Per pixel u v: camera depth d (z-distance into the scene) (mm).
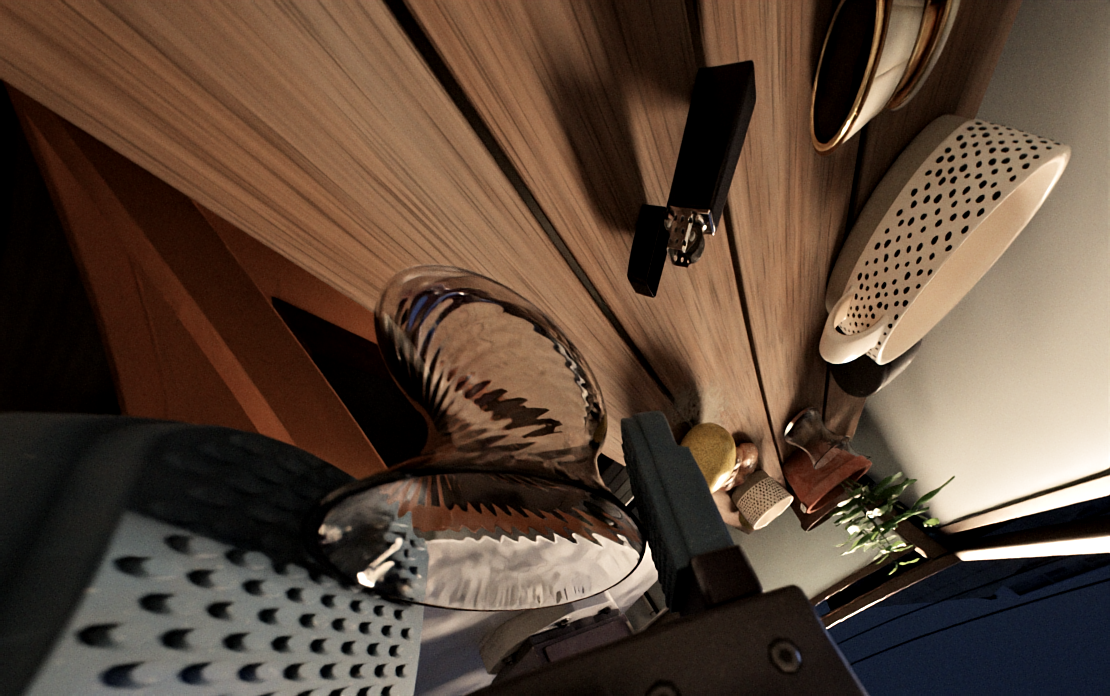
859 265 282
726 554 51
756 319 288
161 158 135
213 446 57
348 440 314
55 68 125
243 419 599
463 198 158
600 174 174
